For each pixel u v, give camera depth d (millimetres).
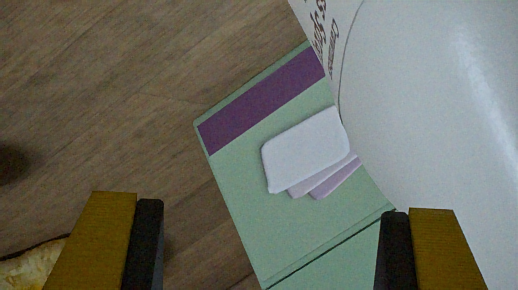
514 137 218
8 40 350
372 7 228
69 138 416
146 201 99
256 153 424
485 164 222
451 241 96
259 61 421
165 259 551
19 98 380
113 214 97
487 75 216
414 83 225
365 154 263
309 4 264
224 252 573
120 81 396
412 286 92
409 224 99
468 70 217
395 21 223
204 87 422
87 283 89
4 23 342
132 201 99
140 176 464
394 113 234
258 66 423
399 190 251
